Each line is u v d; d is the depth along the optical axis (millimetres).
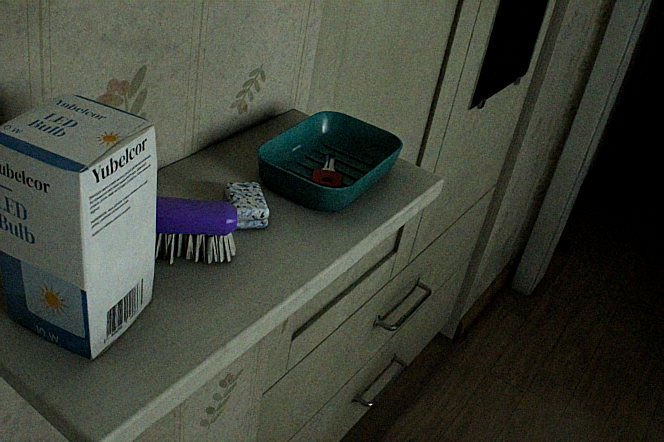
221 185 496
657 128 2614
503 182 1550
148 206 339
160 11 429
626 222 2492
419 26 840
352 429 1516
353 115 799
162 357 352
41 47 363
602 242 2362
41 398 316
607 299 2085
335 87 716
